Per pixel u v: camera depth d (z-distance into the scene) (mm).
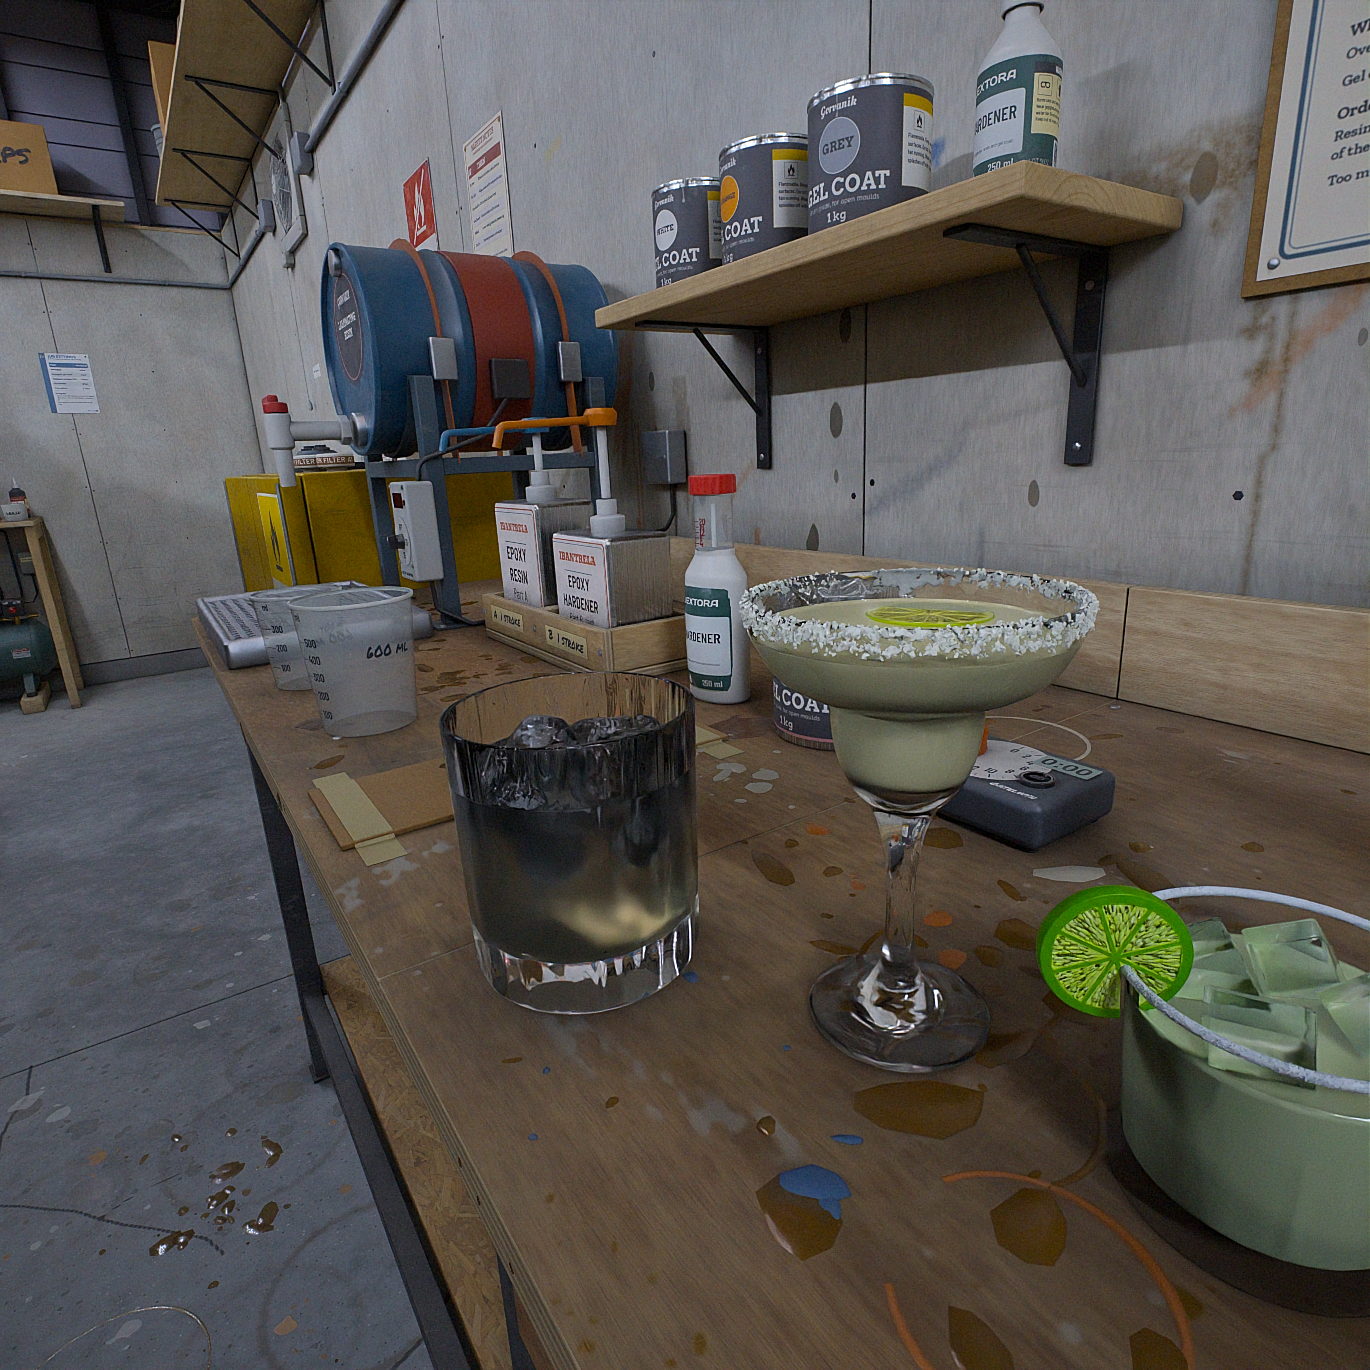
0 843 2630
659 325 962
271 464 4590
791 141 780
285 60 2657
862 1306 221
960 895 418
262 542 1772
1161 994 234
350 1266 1184
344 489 1501
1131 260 677
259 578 1941
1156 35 631
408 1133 1140
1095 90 675
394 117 2001
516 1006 349
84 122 4189
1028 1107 284
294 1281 1166
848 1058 311
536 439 979
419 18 1766
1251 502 638
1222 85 602
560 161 1396
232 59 2634
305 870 2358
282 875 1432
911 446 899
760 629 268
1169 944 229
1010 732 644
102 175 4259
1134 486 710
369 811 542
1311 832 465
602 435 848
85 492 4404
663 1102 294
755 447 1117
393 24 1893
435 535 1096
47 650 4158
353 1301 1134
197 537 4739
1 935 2095
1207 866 434
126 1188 1332
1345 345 572
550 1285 231
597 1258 238
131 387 4426
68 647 4442
